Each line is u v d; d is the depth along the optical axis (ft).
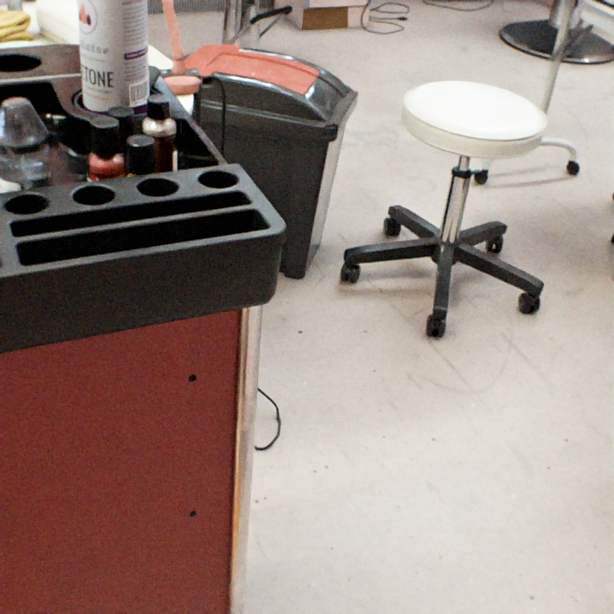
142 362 2.089
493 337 6.542
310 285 6.925
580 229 8.122
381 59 11.754
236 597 2.807
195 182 2.024
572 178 9.067
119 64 2.368
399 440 5.514
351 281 6.951
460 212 6.652
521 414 5.823
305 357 6.146
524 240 7.846
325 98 6.306
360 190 8.395
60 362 1.984
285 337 6.323
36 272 1.663
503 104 6.190
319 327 6.461
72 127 2.423
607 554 4.856
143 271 1.771
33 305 1.709
